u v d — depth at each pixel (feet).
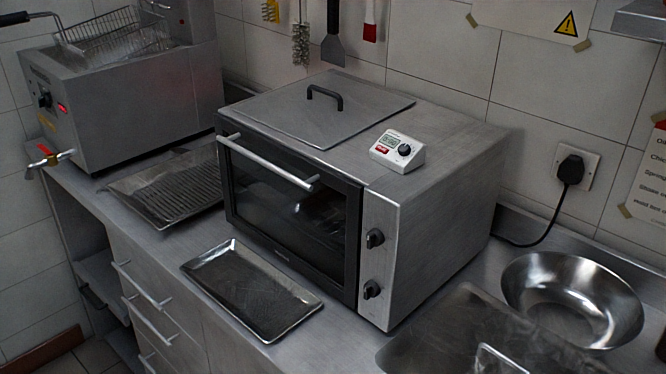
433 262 3.323
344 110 3.635
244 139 3.497
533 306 3.478
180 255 3.910
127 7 5.671
